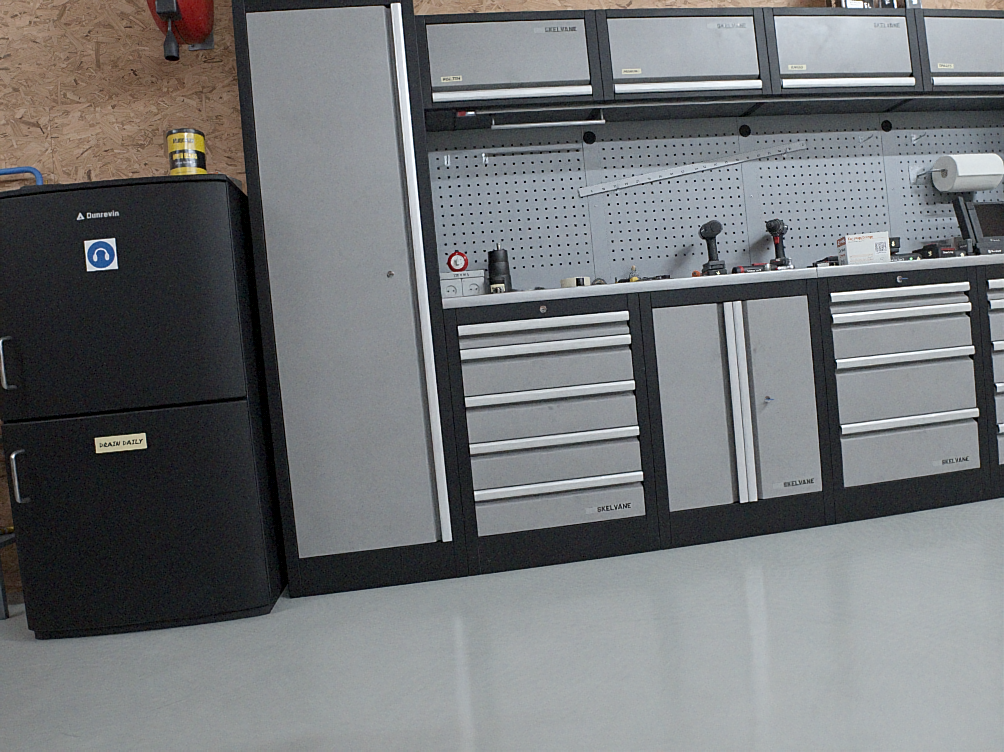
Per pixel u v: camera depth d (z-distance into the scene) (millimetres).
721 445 2447
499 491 2342
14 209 1984
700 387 2434
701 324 2430
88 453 2014
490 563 2354
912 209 2991
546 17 2525
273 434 2258
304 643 1880
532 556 2372
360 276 2283
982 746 1107
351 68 2267
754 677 1449
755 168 2895
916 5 2772
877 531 2368
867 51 2688
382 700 1513
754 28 2629
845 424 2510
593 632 1779
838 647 1540
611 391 2386
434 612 2034
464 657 1702
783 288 2466
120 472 2025
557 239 2798
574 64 2542
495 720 1384
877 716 1242
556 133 2789
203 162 2262
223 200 2085
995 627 1533
